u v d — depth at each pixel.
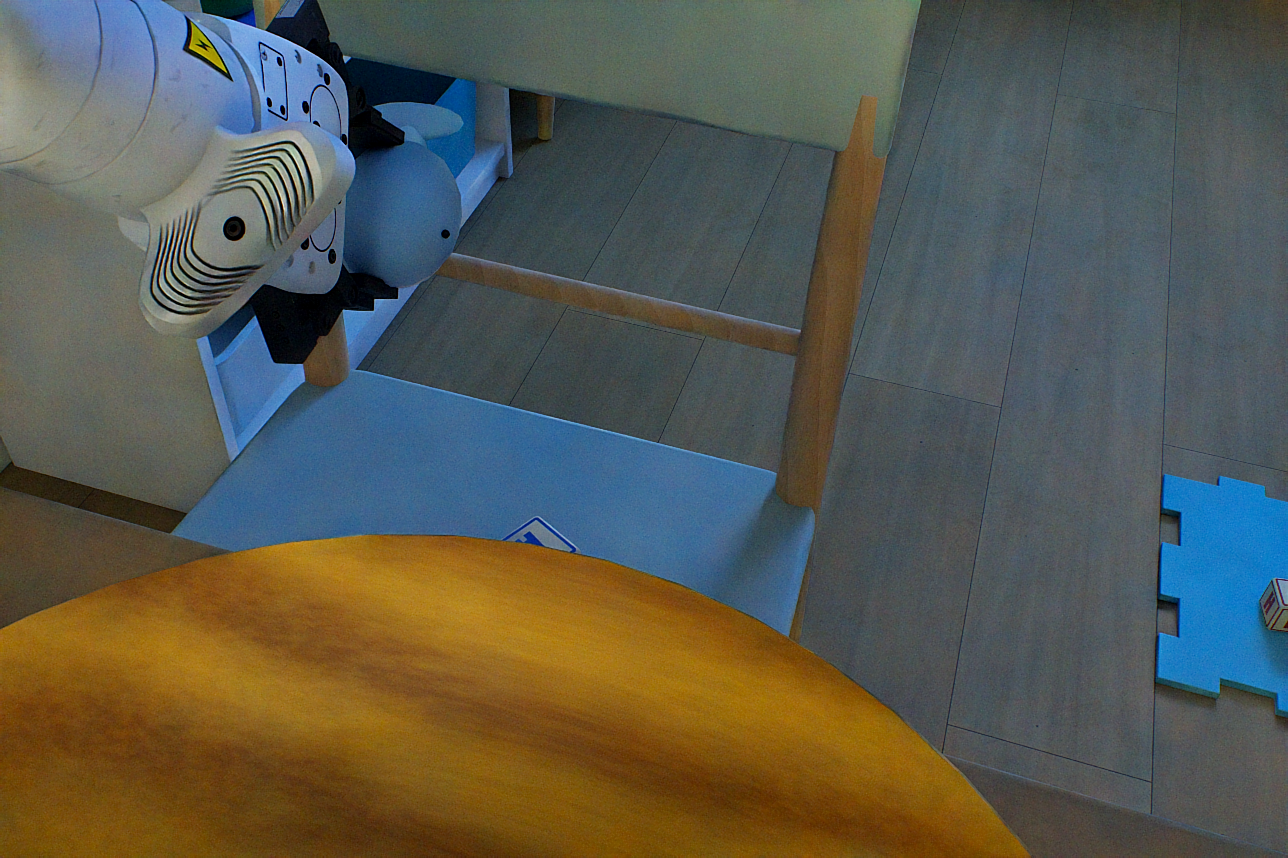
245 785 0.289
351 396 0.871
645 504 0.806
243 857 0.290
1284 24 2.312
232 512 0.791
